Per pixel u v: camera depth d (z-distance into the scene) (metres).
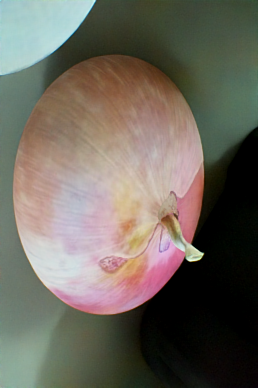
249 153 0.278
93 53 0.248
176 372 0.259
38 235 0.220
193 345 0.256
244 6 0.272
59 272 0.222
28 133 0.222
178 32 0.261
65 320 0.263
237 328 0.248
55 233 0.217
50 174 0.215
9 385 0.258
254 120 0.284
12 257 0.249
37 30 0.152
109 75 0.221
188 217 0.229
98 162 0.213
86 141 0.214
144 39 0.256
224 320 0.252
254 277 0.256
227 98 0.276
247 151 0.279
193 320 0.261
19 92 0.239
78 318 0.265
